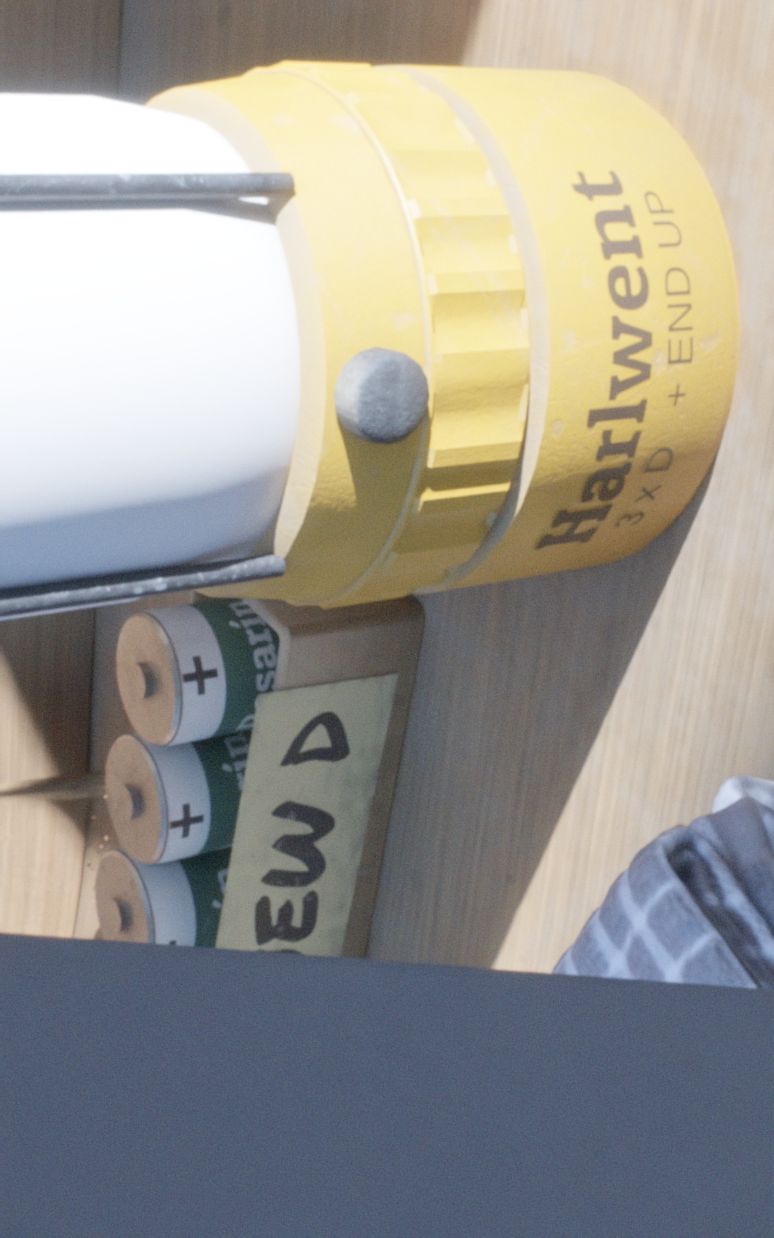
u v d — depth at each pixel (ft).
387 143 1.069
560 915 1.423
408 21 1.426
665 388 1.150
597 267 1.108
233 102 1.070
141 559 1.034
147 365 0.968
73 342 0.944
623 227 1.125
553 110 1.152
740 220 1.169
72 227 0.954
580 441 1.127
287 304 1.024
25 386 0.932
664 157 1.168
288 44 1.570
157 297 0.971
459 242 1.063
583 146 1.138
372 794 1.575
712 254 1.161
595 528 1.198
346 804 1.563
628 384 1.129
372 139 1.062
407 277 1.041
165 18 1.737
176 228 0.987
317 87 1.098
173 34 1.729
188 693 1.447
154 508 1.006
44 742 2.070
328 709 1.500
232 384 1.002
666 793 1.302
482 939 1.514
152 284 0.971
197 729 1.472
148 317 0.967
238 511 1.049
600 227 1.113
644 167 1.153
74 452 0.958
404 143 1.075
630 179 1.142
